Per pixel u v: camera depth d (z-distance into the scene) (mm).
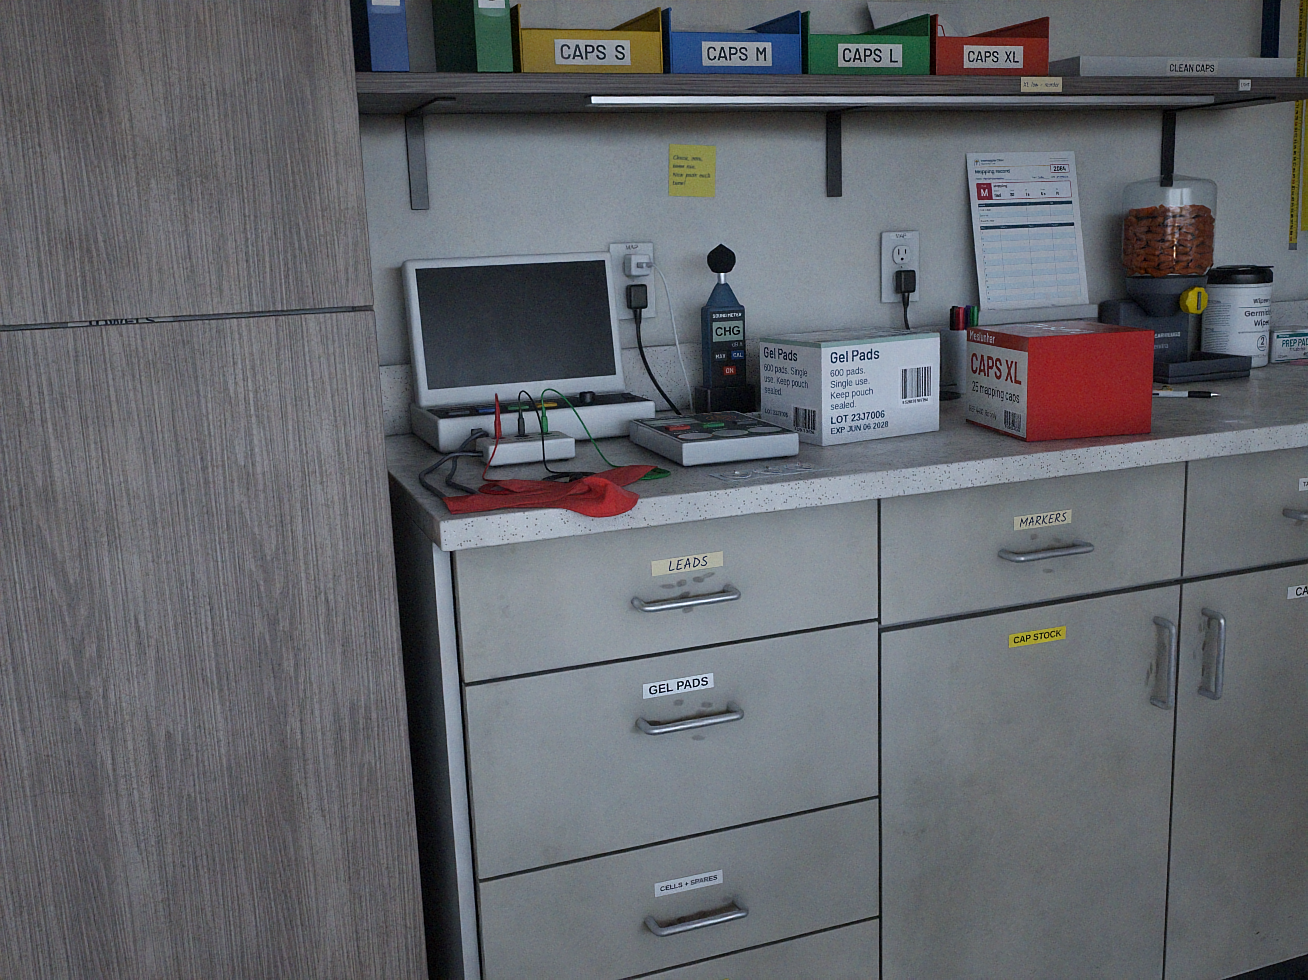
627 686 1439
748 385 1951
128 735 1245
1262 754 1809
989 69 1859
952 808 1631
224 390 1221
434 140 1836
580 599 1401
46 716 1216
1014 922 1701
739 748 1505
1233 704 1773
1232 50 2300
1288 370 2220
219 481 1234
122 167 1157
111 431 1192
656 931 1473
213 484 1233
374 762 1338
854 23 2033
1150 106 2173
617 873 1476
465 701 1379
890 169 2100
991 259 2159
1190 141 2302
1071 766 1689
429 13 1803
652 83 1655
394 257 1844
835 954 1606
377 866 1359
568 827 1444
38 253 1145
